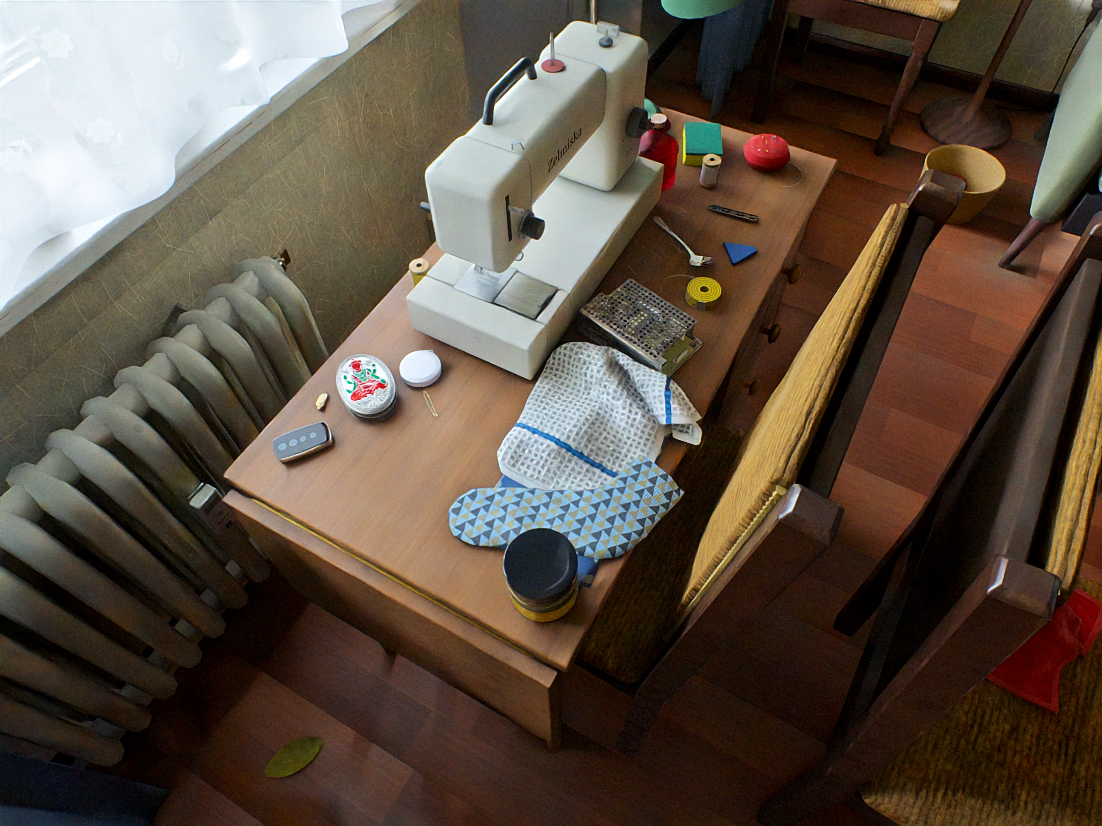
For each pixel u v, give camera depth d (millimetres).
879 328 651
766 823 1281
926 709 659
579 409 882
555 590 697
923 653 619
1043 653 969
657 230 1087
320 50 1114
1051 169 1833
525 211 818
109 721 1170
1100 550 1581
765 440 666
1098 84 1716
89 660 1077
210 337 1071
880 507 1647
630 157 1025
